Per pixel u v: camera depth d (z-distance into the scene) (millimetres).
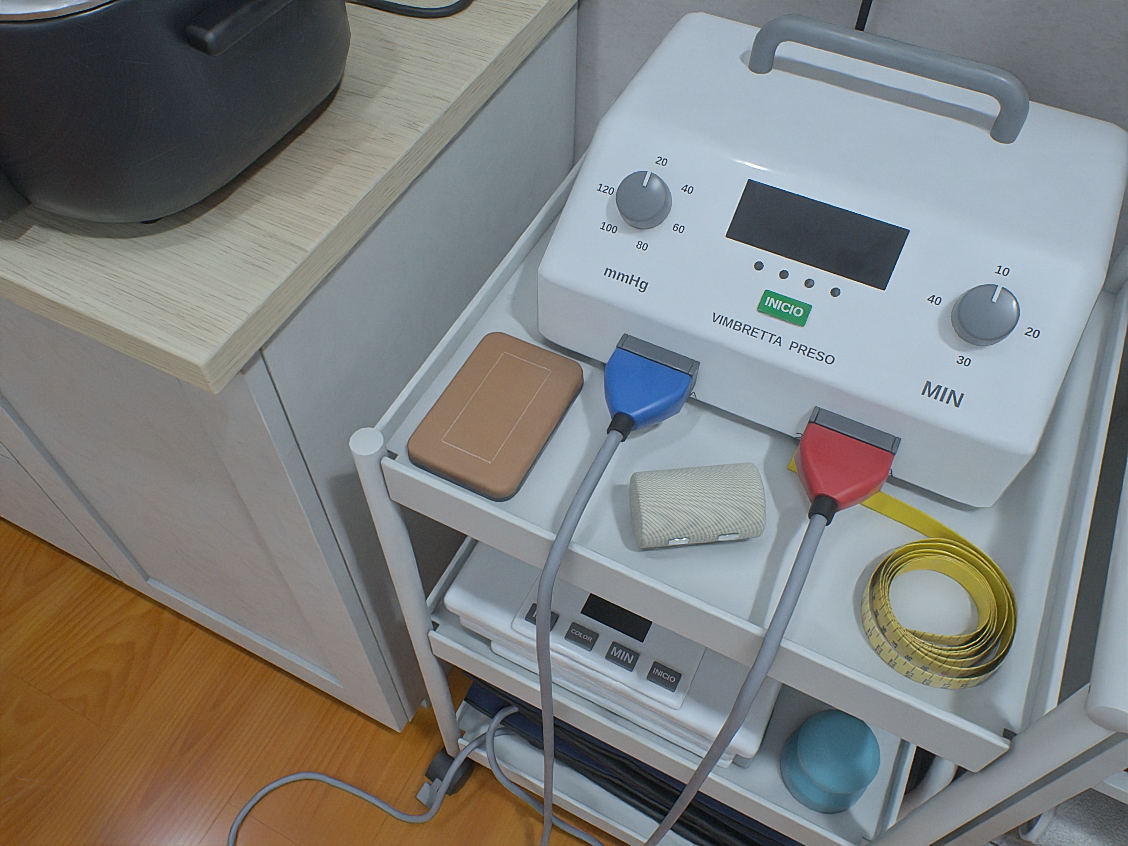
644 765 914
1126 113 659
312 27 551
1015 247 518
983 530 571
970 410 521
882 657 520
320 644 977
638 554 560
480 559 783
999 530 571
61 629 1296
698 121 578
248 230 553
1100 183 546
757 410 593
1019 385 514
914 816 607
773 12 724
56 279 528
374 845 1133
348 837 1138
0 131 476
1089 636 689
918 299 530
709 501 532
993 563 541
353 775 1182
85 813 1153
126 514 983
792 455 603
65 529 1157
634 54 811
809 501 583
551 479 591
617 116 585
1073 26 633
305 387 616
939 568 550
